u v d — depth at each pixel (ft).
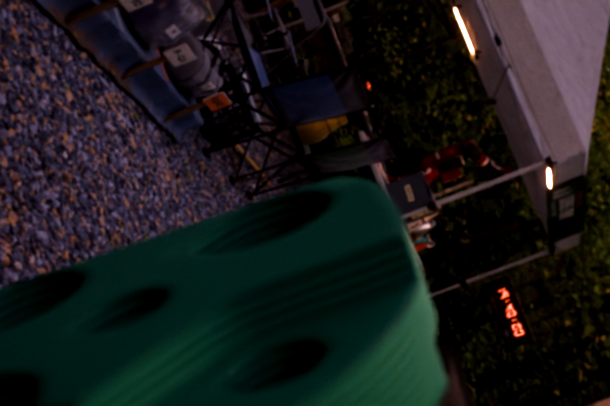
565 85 30.002
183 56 17.598
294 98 21.233
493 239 49.661
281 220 0.170
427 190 30.843
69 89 14.866
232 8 21.485
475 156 34.248
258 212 0.170
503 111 39.980
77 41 15.989
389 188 31.053
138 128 17.927
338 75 20.819
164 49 19.018
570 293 83.404
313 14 31.520
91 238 13.484
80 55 16.177
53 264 11.849
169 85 18.738
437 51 63.502
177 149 20.353
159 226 16.853
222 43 22.629
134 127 17.601
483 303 46.486
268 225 0.170
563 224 34.866
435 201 31.710
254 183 27.730
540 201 39.095
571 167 29.859
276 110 21.777
